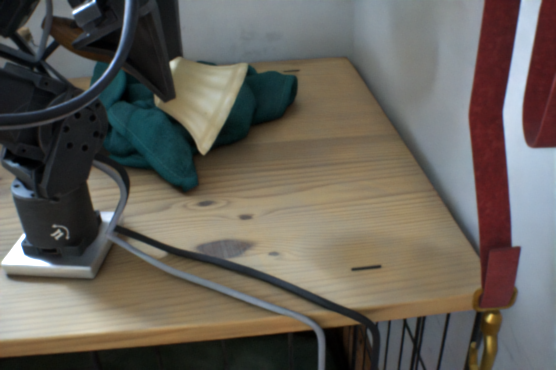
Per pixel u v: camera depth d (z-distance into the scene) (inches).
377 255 18.46
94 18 13.44
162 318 16.30
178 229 20.08
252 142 25.64
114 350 44.30
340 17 34.98
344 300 16.71
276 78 27.89
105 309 16.67
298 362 42.77
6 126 11.50
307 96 29.98
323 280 17.51
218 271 18.04
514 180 16.54
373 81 31.84
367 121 27.13
